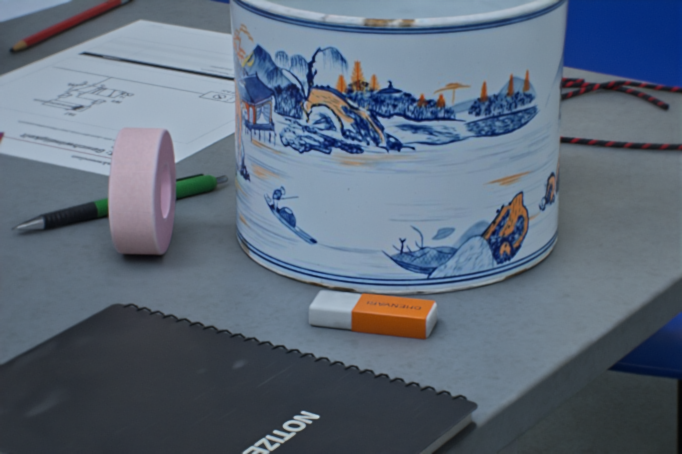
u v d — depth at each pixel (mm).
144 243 1042
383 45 964
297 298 1012
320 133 993
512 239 1026
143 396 880
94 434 846
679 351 1574
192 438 842
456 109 982
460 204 1001
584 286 1025
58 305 1004
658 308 1024
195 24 1501
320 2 1121
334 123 987
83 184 1171
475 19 966
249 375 900
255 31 1002
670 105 1311
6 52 1431
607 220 1114
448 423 855
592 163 1204
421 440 840
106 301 1008
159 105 1311
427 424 854
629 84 1337
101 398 878
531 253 1042
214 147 1233
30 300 1010
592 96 1330
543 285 1027
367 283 1013
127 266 1052
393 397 879
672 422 2457
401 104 976
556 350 952
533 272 1043
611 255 1065
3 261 1059
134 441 840
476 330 974
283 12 979
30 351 924
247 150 1040
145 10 1539
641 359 1587
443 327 978
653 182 1172
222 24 1500
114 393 883
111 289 1023
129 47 1440
